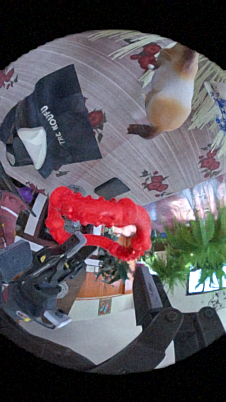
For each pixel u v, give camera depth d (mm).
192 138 195
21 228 1479
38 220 1565
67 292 1531
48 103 146
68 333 858
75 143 246
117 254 158
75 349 430
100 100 159
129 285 3017
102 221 80
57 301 1297
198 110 130
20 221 1339
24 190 1174
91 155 278
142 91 134
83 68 90
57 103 153
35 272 100
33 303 101
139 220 98
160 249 3189
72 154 282
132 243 130
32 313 82
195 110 133
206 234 742
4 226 410
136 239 128
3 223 409
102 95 149
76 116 184
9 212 452
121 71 99
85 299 1912
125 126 209
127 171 327
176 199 1677
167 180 334
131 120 195
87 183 391
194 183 317
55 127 209
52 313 99
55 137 234
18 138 206
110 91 141
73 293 1601
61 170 342
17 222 1268
